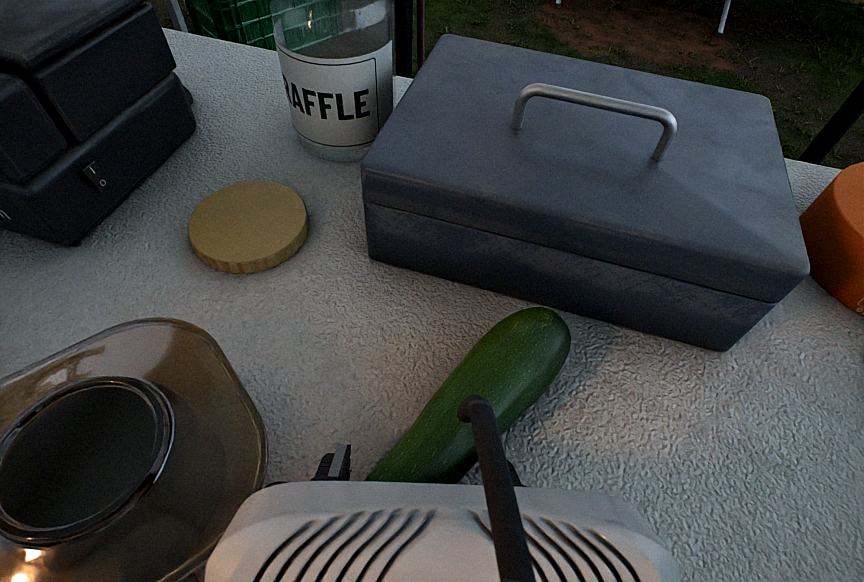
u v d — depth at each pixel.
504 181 0.302
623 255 0.297
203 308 0.344
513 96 0.362
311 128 0.422
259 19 1.836
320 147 0.435
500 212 0.300
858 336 0.359
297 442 0.290
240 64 0.545
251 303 0.349
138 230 0.385
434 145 0.321
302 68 0.377
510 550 0.068
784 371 0.337
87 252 0.369
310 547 0.084
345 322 0.343
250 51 0.563
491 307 0.357
